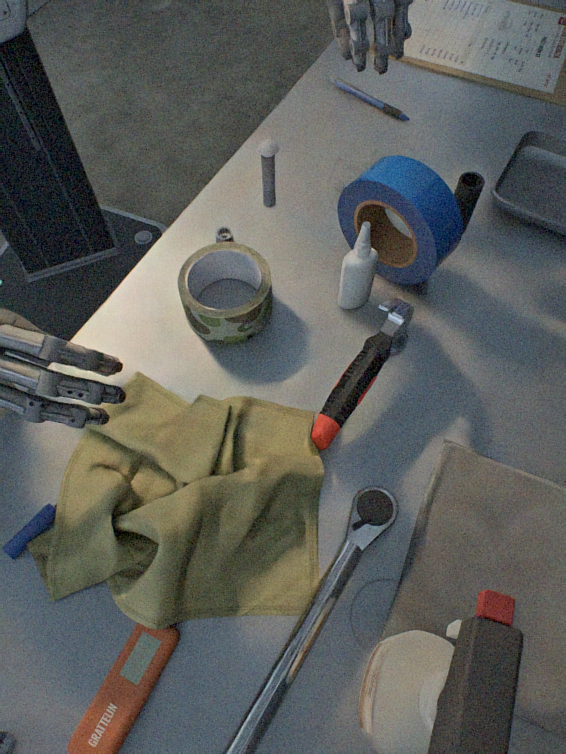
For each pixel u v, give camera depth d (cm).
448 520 53.4
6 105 108.6
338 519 54.0
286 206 72.5
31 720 46.6
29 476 56.2
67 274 148.1
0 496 55.3
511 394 60.0
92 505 53.3
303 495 54.6
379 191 57.5
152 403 59.6
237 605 50.4
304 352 62.5
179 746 45.7
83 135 210.0
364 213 63.7
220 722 46.4
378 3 52.0
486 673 26.1
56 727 46.3
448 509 53.9
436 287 66.4
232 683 47.7
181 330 63.9
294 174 75.1
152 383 60.7
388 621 49.1
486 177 74.6
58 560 51.0
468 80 83.7
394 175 56.8
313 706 46.9
